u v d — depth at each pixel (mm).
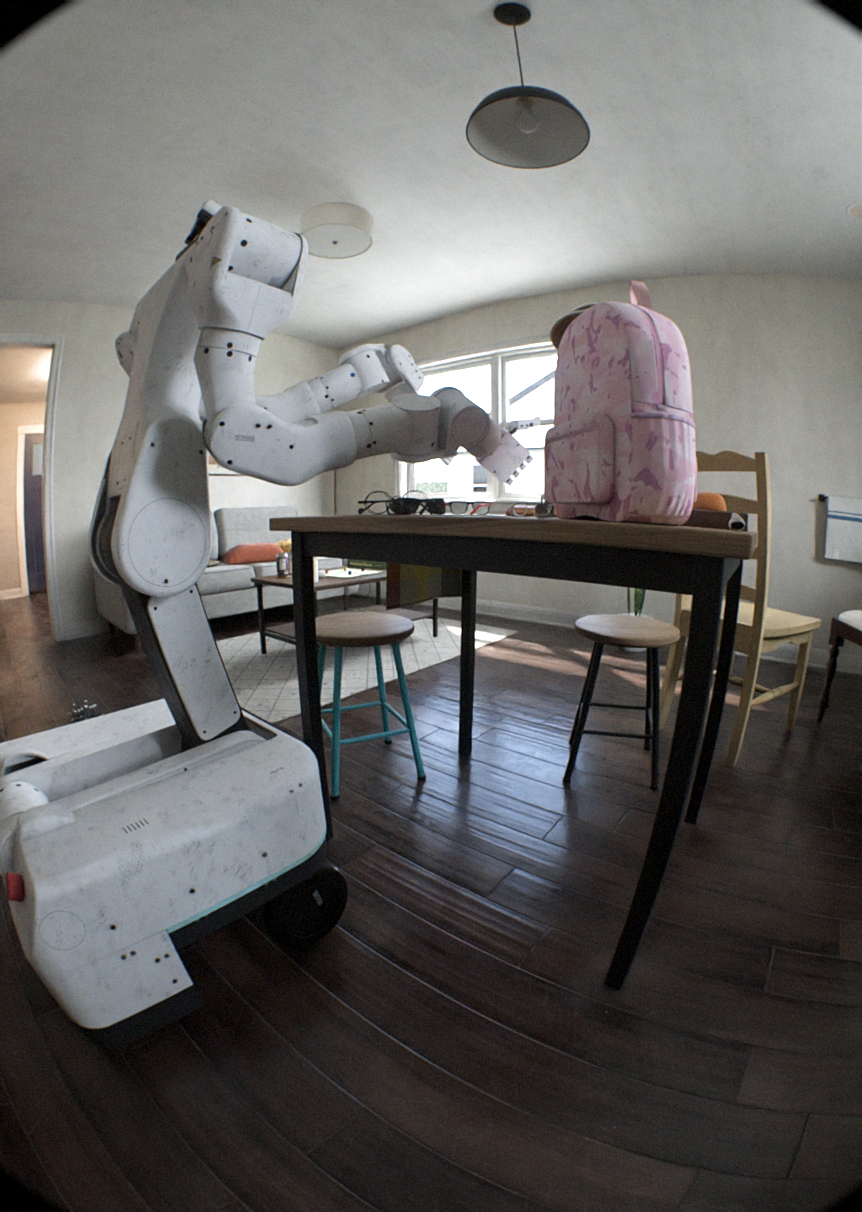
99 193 1258
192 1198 194
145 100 786
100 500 684
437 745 1619
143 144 1045
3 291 1708
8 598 4337
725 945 679
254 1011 573
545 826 1155
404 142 1390
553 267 2575
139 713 867
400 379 985
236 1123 350
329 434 639
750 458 1201
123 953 430
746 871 879
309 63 837
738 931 706
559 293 2935
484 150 861
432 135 1345
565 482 657
